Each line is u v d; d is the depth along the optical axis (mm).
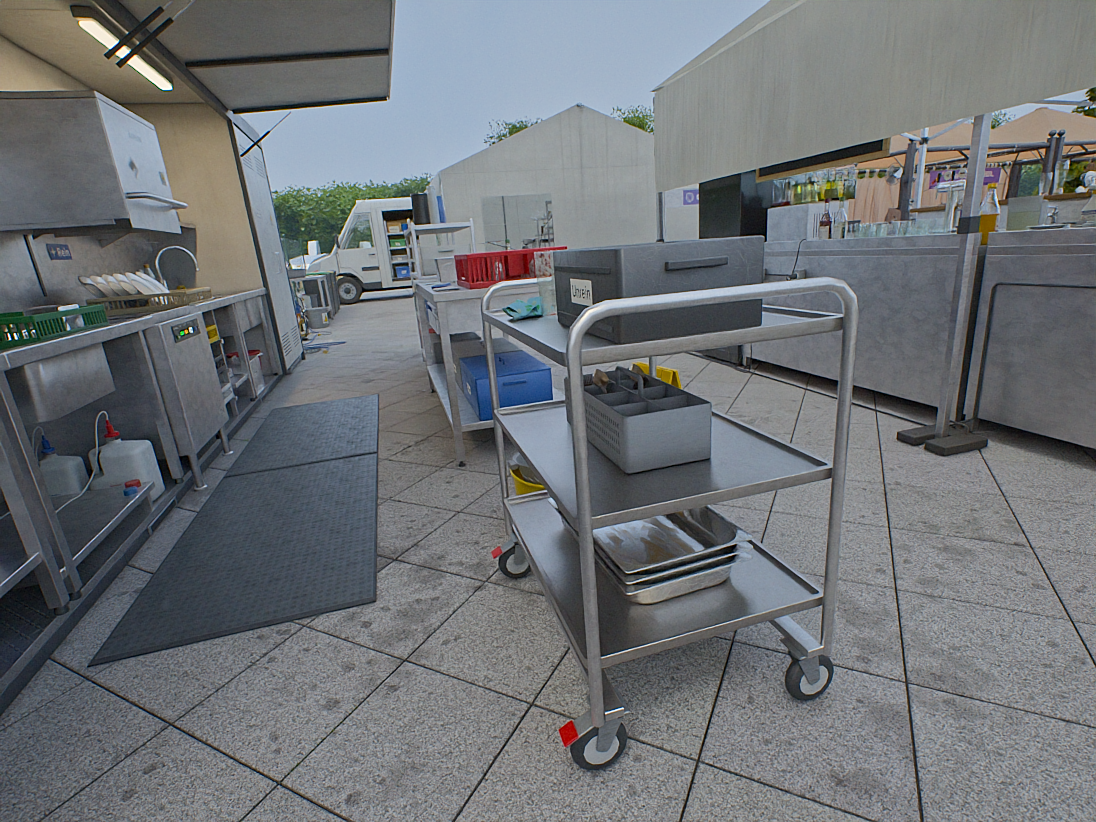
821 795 1084
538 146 7914
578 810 1093
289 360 5633
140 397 2657
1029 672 1332
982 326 2603
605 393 1457
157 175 2863
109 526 2063
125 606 1896
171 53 3406
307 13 3137
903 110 2571
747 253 1031
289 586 1924
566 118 7923
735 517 2162
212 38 3272
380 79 4480
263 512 2525
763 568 1354
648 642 1114
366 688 1447
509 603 1747
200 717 1396
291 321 6101
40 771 1277
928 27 2396
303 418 4026
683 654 1477
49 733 1383
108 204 2434
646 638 1149
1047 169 9695
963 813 1031
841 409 1069
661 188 4799
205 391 3059
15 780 1259
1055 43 1975
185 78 3649
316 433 3644
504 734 1277
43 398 1875
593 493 1129
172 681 1527
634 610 1239
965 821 1017
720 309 1045
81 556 1868
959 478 2334
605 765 1163
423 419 3789
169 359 2651
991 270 2526
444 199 7747
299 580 1956
